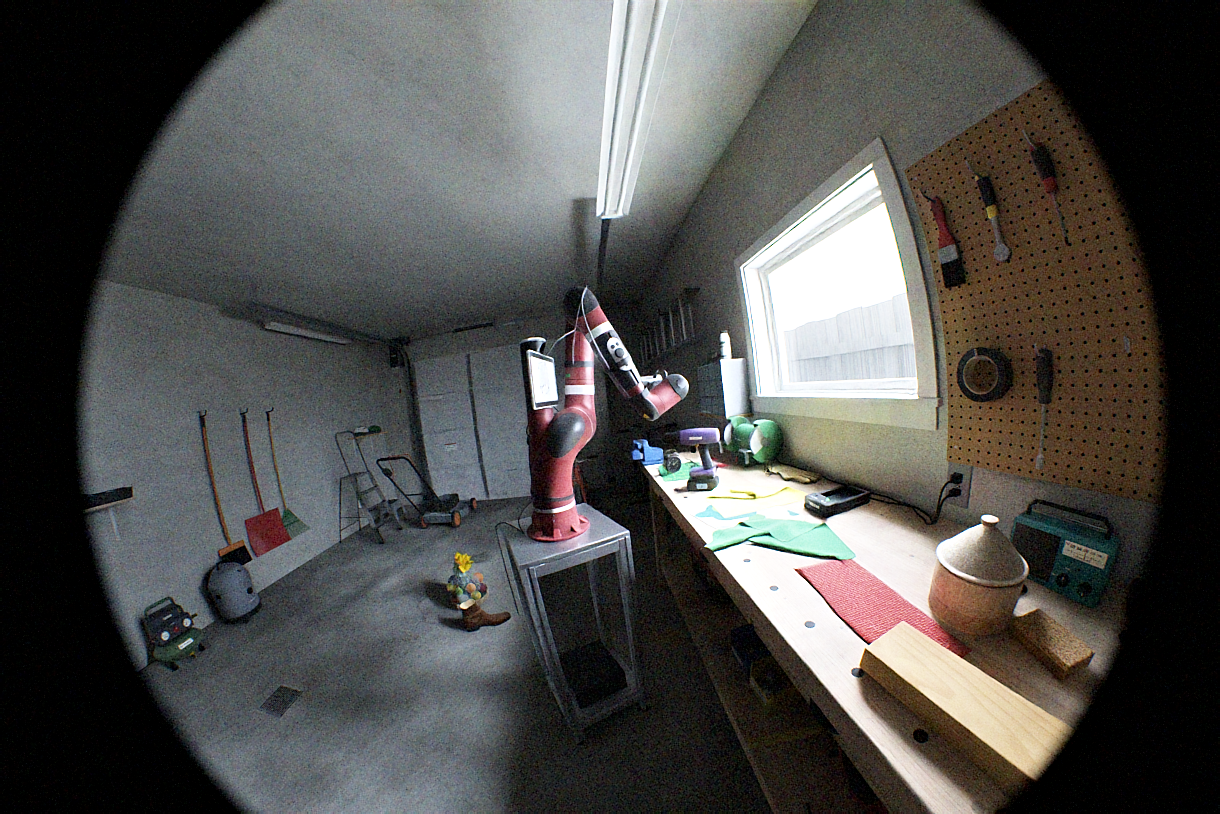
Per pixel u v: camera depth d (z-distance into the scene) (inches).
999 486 15.85
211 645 30.87
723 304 69.90
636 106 25.31
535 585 30.02
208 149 15.43
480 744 31.15
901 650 9.82
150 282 26.55
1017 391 13.64
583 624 62.77
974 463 18.00
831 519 28.60
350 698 33.98
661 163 56.06
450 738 31.30
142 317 27.22
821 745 20.53
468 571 73.06
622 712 38.40
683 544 96.94
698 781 24.94
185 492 40.43
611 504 144.19
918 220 19.87
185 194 18.28
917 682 7.80
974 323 16.68
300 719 25.55
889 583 16.53
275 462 77.48
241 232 34.93
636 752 30.73
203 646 28.81
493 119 37.22
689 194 69.07
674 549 94.49
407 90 26.07
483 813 20.24
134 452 26.13
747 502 37.69
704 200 67.20
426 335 157.97
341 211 46.02
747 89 34.25
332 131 26.81
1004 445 15.05
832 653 12.72
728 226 59.24
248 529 60.22
